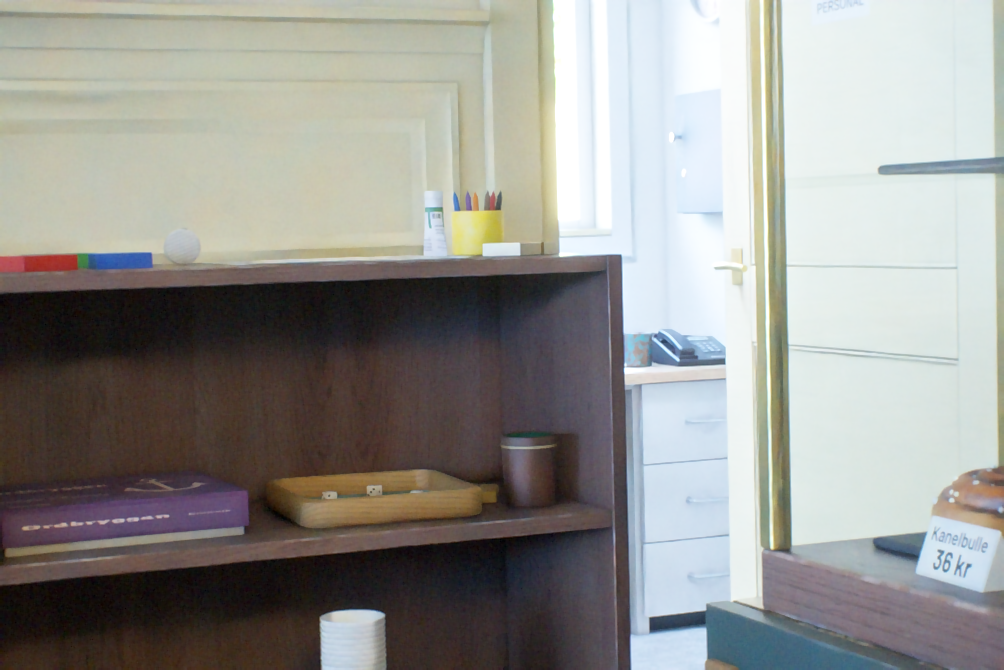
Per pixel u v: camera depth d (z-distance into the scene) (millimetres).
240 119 2674
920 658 958
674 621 5454
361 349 2728
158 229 2643
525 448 2534
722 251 5804
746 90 4096
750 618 1076
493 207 2684
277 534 2374
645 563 5337
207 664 2657
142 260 2327
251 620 2680
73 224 2597
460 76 2805
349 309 2719
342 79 2734
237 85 2667
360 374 2729
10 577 2199
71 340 2566
